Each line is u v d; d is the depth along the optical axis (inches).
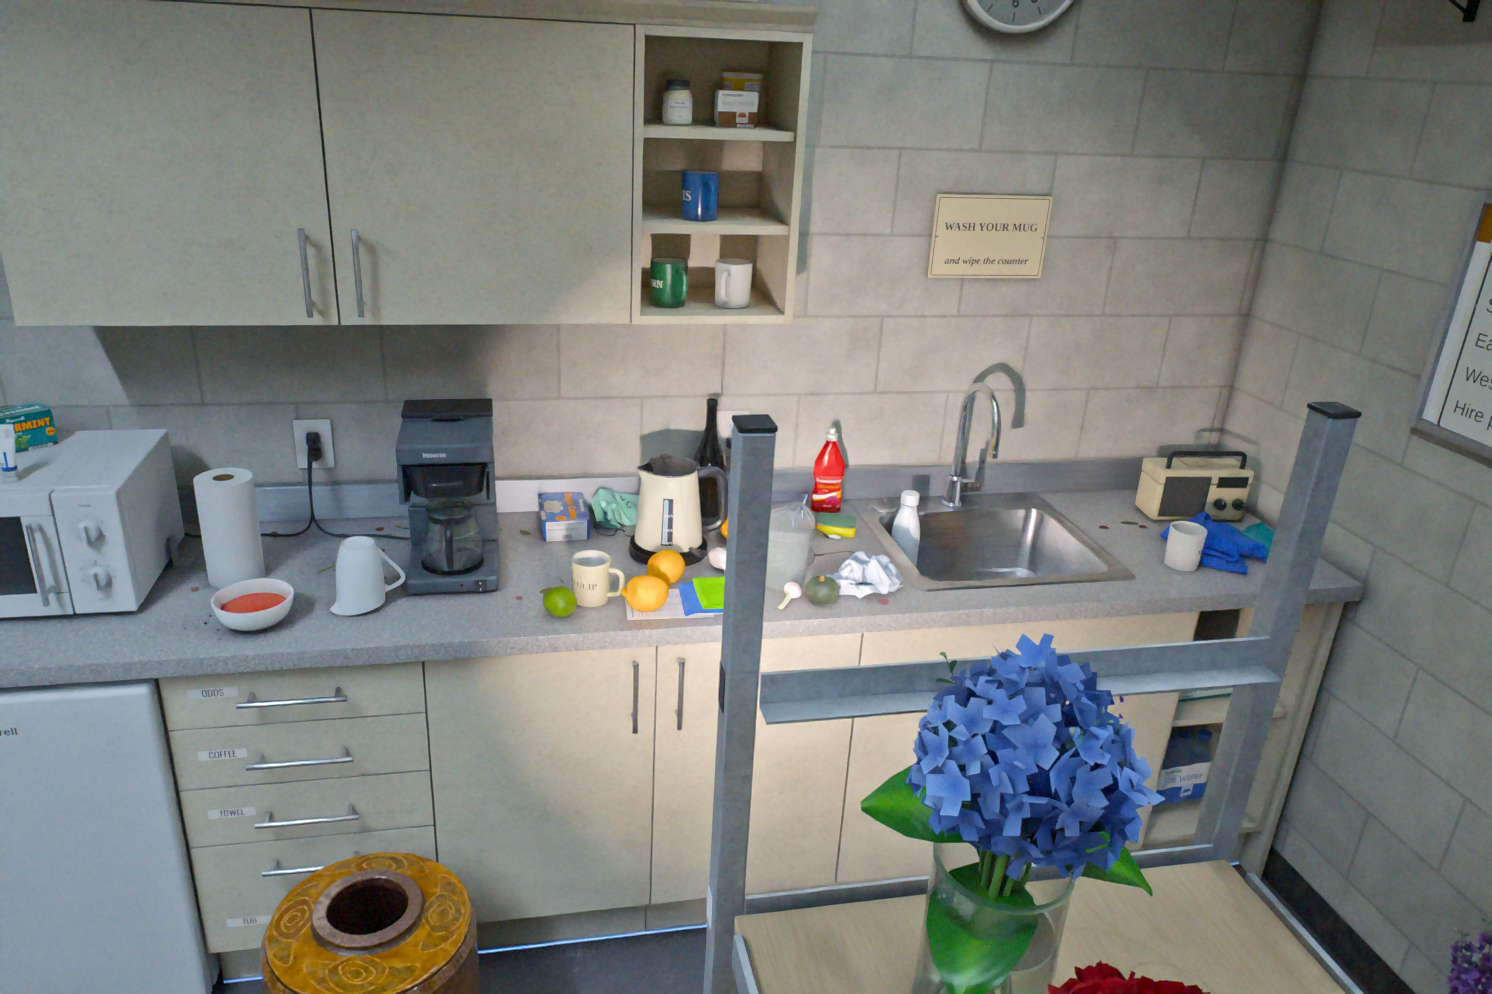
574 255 83.66
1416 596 92.11
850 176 97.93
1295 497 38.30
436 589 86.98
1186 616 95.97
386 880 80.82
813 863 98.58
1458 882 88.91
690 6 77.63
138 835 81.97
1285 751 106.12
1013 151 100.02
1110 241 105.45
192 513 97.47
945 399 108.56
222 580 86.51
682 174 86.30
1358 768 99.08
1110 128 101.01
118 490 78.86
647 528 93.70
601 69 78.87
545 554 95.31
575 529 97.82
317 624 82.32
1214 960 38.42
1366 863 98.52
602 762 89.68
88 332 90.35
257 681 80.70
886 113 96.37
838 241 100.05
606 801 91.30
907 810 33.72
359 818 87.12
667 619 85.43
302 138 76.74
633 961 98.00
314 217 78.91
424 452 82.79
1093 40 97.50
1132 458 115.71
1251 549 100.09
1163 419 114.58
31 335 89.58
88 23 71.55
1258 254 109.20
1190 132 102.72
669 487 92.02
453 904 80.33
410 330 95.51
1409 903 93.89
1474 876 87.40
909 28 93.93
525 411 100.44
